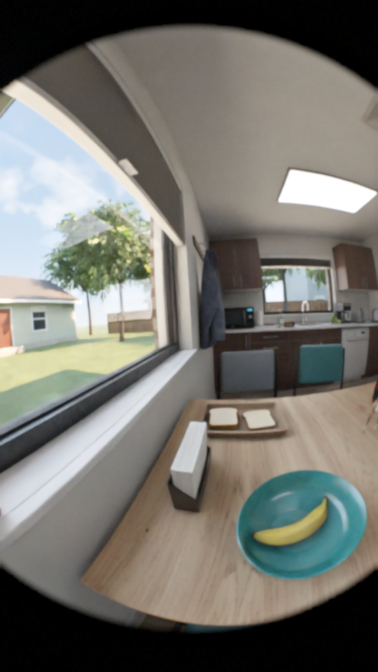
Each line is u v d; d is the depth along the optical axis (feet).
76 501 0.487
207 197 5.150
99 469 0.756
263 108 1.279
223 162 3.323
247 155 2.934
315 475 0.674
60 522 0.312
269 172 3.487
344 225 5.385
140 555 0.351
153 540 0.481
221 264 7.812
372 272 5.757
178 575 0.230
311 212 5.213
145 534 0.521
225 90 0.975
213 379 7.370
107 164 0.969
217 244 7.751
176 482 0.746
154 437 1.567
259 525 0.514
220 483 0.981
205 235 7.161
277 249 8.063
